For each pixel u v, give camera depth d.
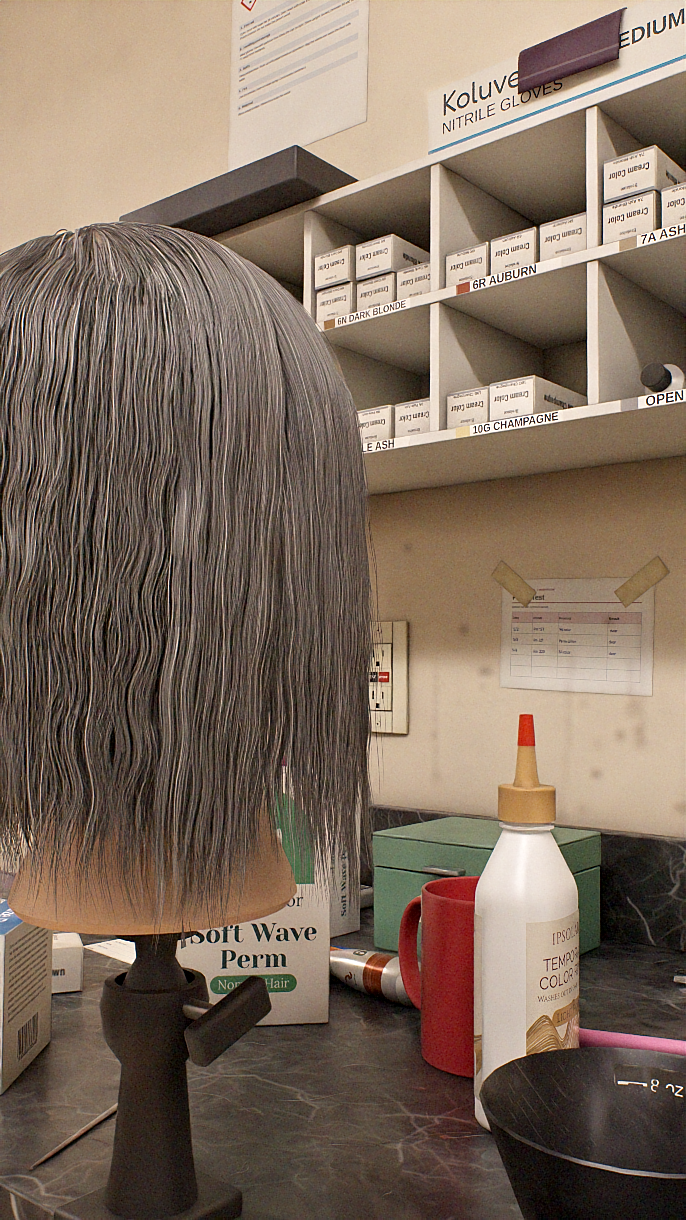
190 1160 0.436
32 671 0.343
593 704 0.955
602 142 0.789
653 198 0.756
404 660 1.087
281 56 1.249
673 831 0.902
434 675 1.068
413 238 1.029
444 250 0.877
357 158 1.166
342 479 0.406
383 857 0.876
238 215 1.001
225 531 0.365
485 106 0.866
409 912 0.691
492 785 1.019
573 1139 0.462
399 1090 0.581
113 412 0.356
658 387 0.764
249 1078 0.597
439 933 0.614
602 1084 0.473
